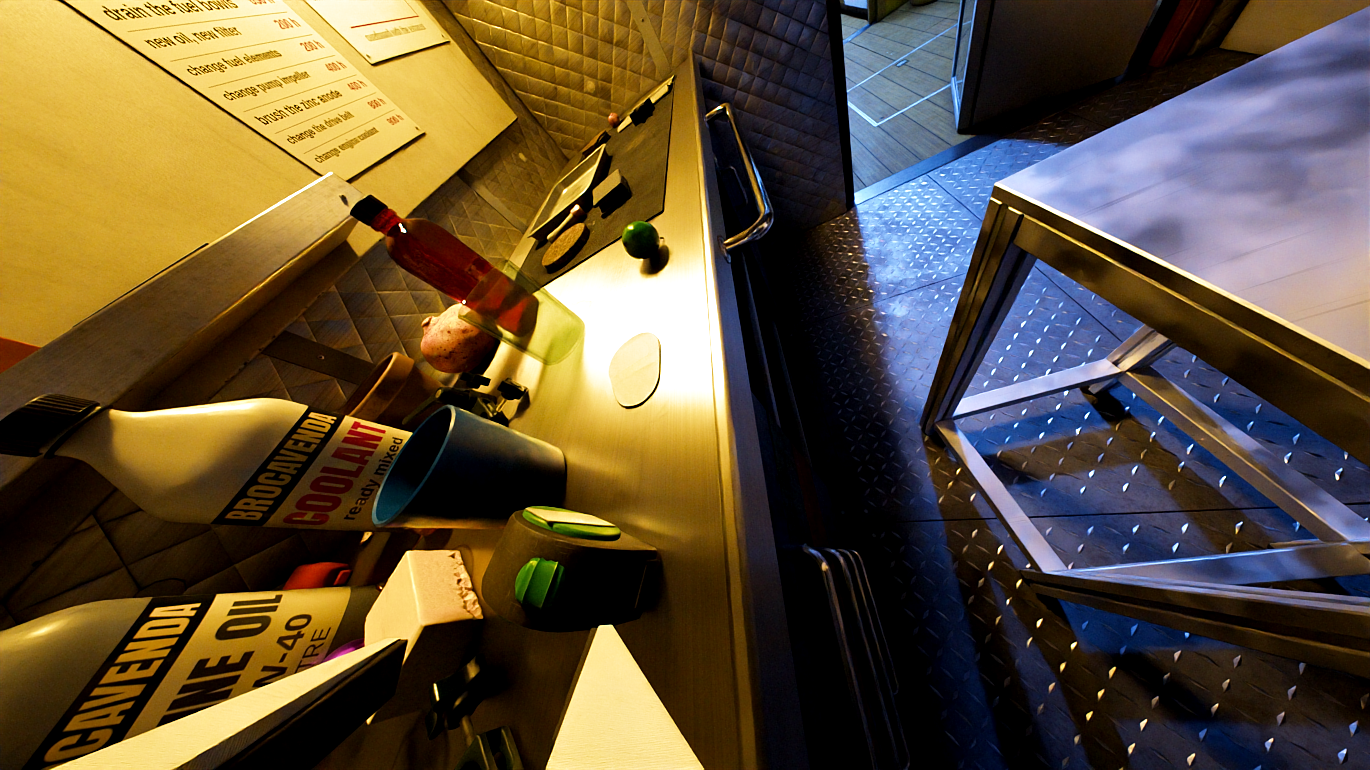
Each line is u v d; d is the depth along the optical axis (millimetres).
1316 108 182
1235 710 427
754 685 99
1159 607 309
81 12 325
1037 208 247
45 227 279
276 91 459
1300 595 208
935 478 744
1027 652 548
